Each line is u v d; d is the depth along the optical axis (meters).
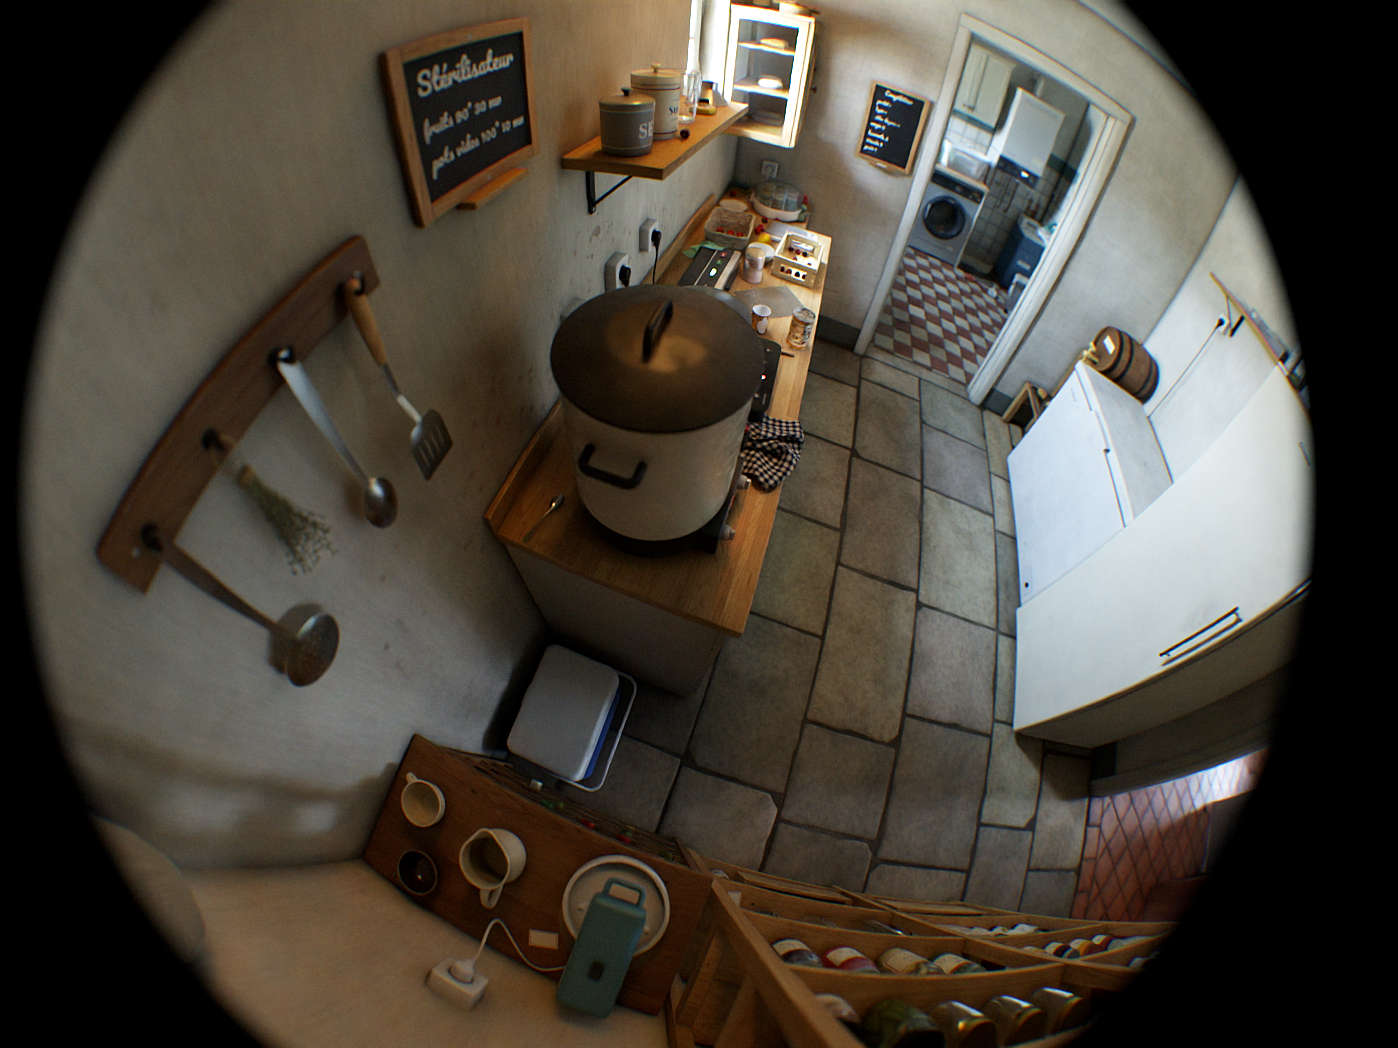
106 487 0.186
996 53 2.215
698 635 1.025
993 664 1.702
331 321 0.405
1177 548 0.840
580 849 0.747
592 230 0.984
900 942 0.567
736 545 0.998
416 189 0.449
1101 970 0.210
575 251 0.948
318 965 0.282
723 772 1.498
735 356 0.696
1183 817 1.039
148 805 0.206
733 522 1.028
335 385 0.465
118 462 0.197
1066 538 1.570
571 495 1.046
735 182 2.143
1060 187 2.780
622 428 0.628
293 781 0.481
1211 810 0.959
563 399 0.702
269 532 0.413
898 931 0.804
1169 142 0.787
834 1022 0.223
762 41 1.300
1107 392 1.536
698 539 0.935
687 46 1.014
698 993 0.537
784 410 1.218
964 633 1.787
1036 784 1.378
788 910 0.869
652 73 0.710
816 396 2.510
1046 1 0.726
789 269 1.568
